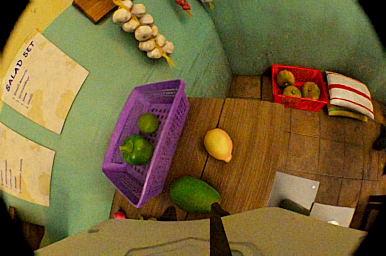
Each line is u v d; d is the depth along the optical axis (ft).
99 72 0.910
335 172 1.648
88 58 0.772
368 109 0.934
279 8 1.491
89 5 0.501
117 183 0.844
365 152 1.097
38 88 0.417
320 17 1.023
